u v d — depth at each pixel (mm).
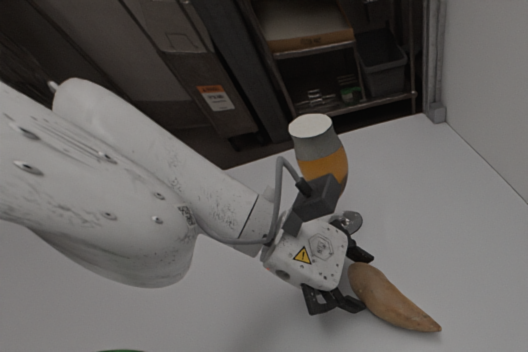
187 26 1649
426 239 467
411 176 537
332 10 1716
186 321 423
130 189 151
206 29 1653
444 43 519
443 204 501
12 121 134
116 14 1765
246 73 1663
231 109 1761
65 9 1746
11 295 446
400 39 2072
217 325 418
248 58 1622
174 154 199
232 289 444
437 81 568
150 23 1629
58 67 1873
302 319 416
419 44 2045
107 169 147
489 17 407
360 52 1963
